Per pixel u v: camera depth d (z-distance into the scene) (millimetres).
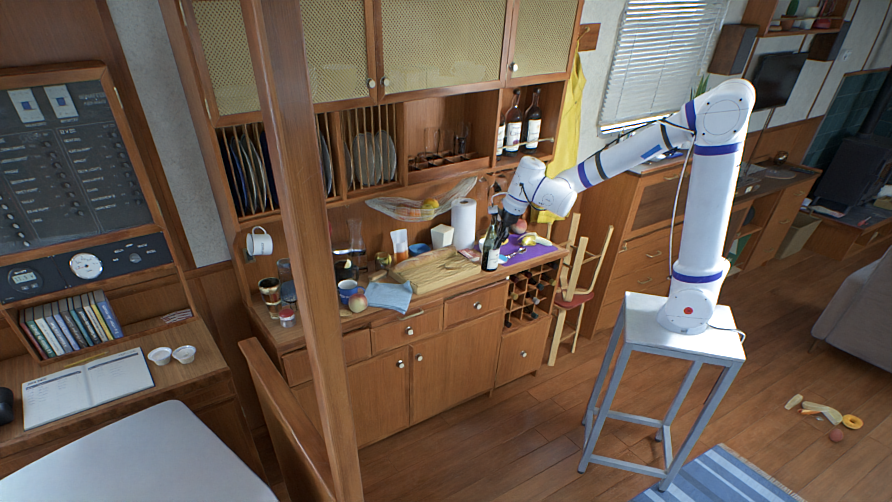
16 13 1305
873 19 3531
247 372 2422
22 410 1581
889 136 4465
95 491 1244
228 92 1453
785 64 3107
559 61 2002
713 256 1577
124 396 1624
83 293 1810
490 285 2324
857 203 4184
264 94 530
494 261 2254
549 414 2821
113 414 1591
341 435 912
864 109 4251
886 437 2654
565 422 2770
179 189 1777
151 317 2001
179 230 1856
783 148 3928
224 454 1335
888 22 3669
